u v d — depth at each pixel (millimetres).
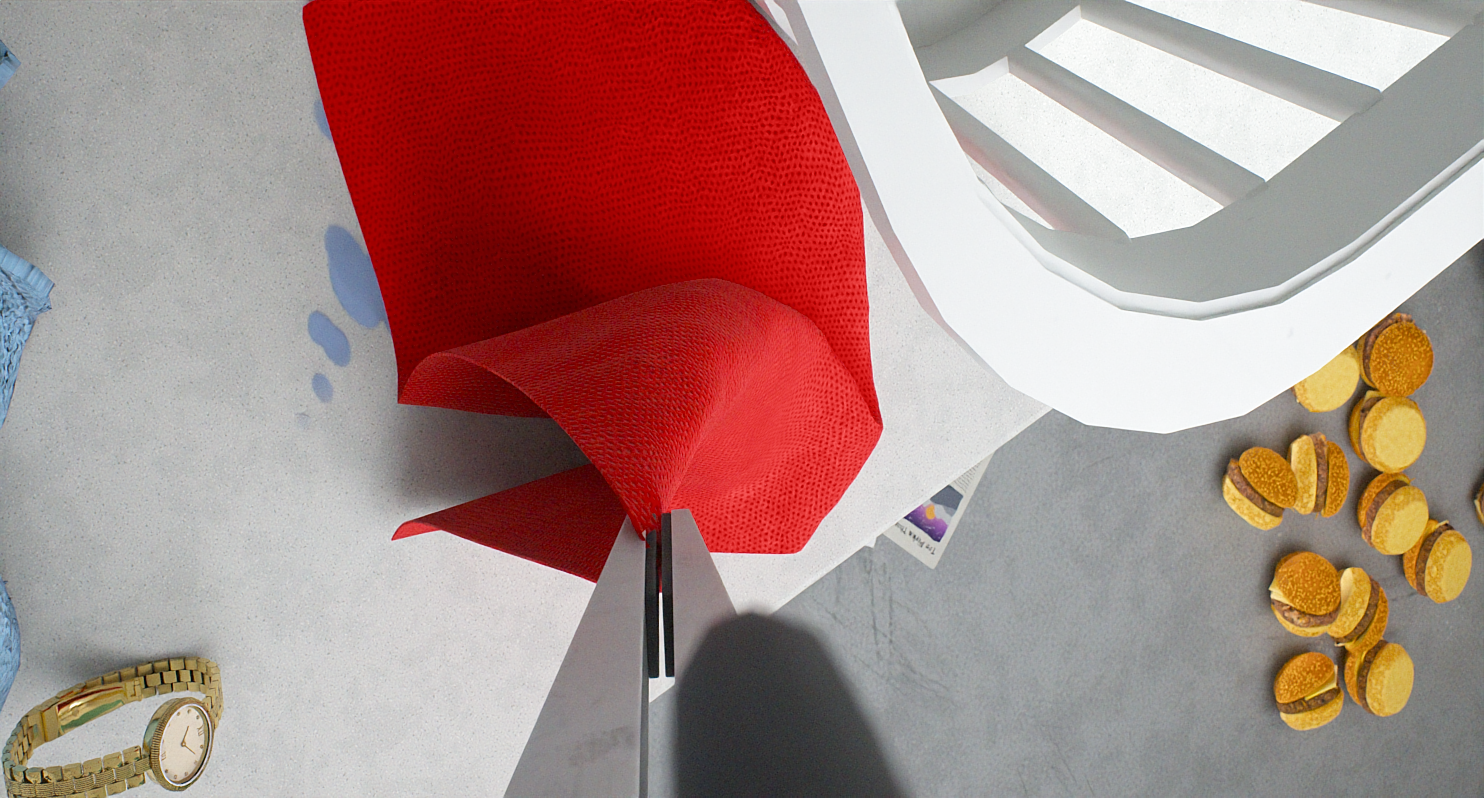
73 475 427
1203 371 257
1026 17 446
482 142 418
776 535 487
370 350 443
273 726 457
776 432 448
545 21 429
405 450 452
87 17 405
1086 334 249
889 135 233
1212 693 1649
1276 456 1550
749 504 480
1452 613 1720
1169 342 253
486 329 439
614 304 355
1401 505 1577
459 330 441
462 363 391
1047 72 398
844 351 477
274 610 450
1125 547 1581
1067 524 1556
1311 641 1673
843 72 230
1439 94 284
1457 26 303
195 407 433
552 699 186
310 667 457
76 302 418
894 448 496
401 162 425
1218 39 355
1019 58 418
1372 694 1625
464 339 441
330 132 427
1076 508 1556
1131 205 503
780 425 446
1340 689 1618
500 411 423
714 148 446
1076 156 494
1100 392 253
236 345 432
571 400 282
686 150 443
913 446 498
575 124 425
